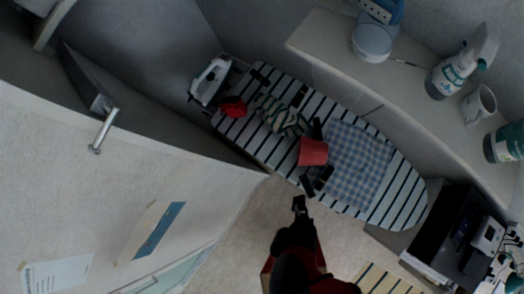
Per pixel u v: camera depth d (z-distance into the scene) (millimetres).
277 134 820
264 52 991
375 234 1126
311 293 305
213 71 872
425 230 691
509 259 493
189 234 869
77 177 240
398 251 769
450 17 247
